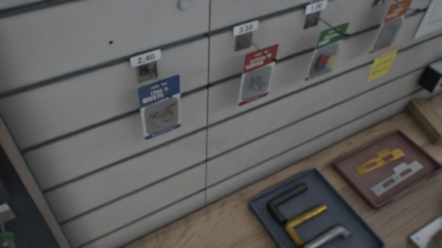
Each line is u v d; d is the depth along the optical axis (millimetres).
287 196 885
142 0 463
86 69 499
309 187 925
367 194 917
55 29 431
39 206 542
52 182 587
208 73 608
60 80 480
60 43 445
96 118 548
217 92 647
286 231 829
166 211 819
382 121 1109
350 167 971
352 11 691
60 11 420
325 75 787
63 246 634
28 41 424
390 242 838
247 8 558
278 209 881
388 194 919
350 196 917
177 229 843
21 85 455
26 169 485
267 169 934
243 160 844
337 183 942
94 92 516
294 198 903
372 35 778
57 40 441
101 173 631
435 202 913
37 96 475
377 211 891
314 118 885
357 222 864
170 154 694
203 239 829
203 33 547
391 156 1001
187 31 529
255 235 839
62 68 468
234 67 628
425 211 895
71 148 561
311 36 678
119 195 696
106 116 555
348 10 683
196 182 804
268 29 610
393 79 974
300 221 843
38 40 429
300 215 854
